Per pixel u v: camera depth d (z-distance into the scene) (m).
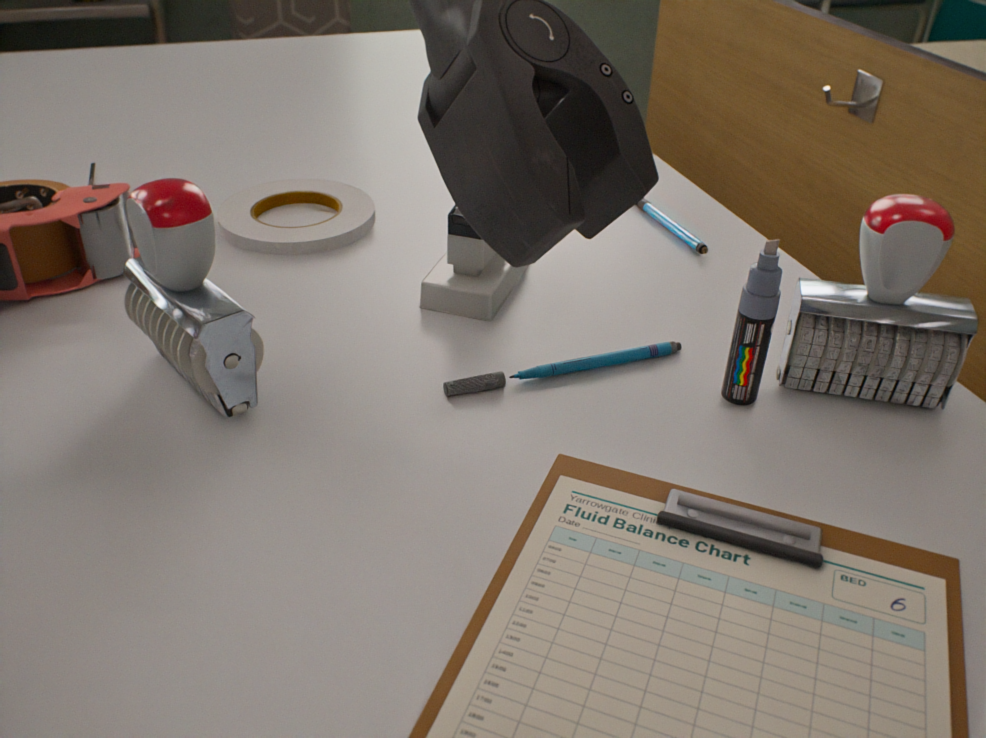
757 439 0.565
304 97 1.117
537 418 0.577
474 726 0.386
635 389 0.607
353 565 0.467
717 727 0.389
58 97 1.092
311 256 0.758
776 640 0.429
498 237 0.482
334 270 0.738
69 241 0.706
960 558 0.483
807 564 0.469
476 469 0.534
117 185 0.721
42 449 0.539
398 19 2.485
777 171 1.154
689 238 0.785
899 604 0.450
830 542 0.487
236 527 0.488
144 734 0.383
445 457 0.542
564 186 0.443
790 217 1.144
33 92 1.106
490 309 0.672
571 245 0.789
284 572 0.462
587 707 0.395
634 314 0.691
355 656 0.420
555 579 0.458
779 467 0.543
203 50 1.285
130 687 0.403
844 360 0.582
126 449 0.541
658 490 0.518
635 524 0.492
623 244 0.793
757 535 0.481
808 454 0.554
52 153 0.939
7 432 0.551
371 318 0.676
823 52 1.036
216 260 0.748
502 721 0.389
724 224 0.834
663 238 0.806
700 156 1.326
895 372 0.579
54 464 0.528
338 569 0.465
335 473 0.527
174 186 0.520
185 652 0.419
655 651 0.422
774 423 0.579
